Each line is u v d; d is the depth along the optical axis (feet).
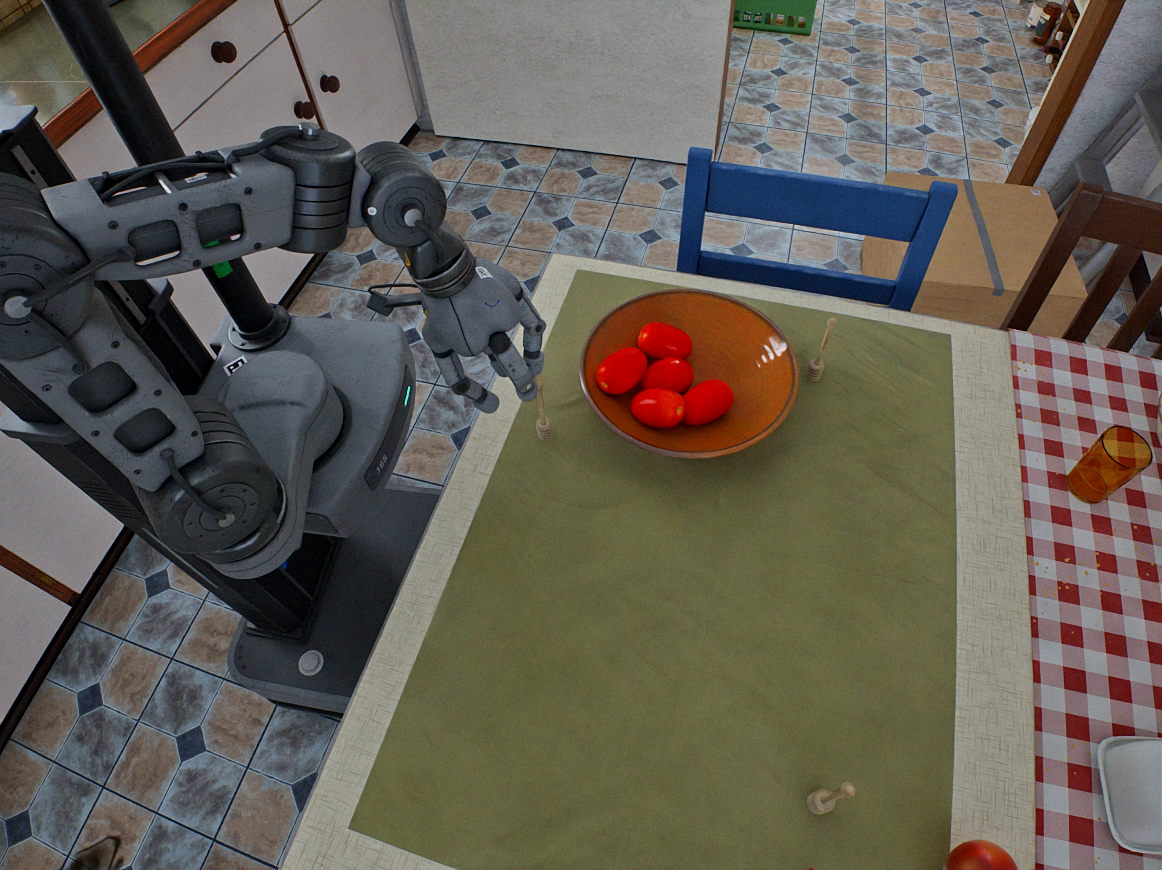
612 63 7.141
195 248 1.487
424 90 8.243
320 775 2.156
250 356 3.022
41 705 4.709
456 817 2.068
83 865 4.083
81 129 4.128
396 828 2.055
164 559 5.369
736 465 2.738
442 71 7.776
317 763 4.439
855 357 3.021
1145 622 2.261
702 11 6.426
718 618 2.389
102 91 2.040
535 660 2.340
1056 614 2.305
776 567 2.483
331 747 2.205
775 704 2.211
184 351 2.833
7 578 4.262
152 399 1.619
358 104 7.079
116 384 1.564
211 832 4.203
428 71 7.824
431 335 2.144
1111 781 1.940
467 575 2.533
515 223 7.494
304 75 6.223
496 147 8.374
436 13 7.190
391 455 2.877
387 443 2.820
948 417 2.812
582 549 2.568
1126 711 2.098
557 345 3.153
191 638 4.977
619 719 2.214
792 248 7.035
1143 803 1.801
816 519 2.583
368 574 4.321
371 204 1.701
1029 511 2.540
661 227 7.323
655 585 2.472
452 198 7.825
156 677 4.813
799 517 2.592
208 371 2.989
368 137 7.409
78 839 4.177
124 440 1.696
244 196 1.493
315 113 6.521
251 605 3.671
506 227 7.463
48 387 1.408
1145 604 2.298
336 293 7.024
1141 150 6.255
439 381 6.265
